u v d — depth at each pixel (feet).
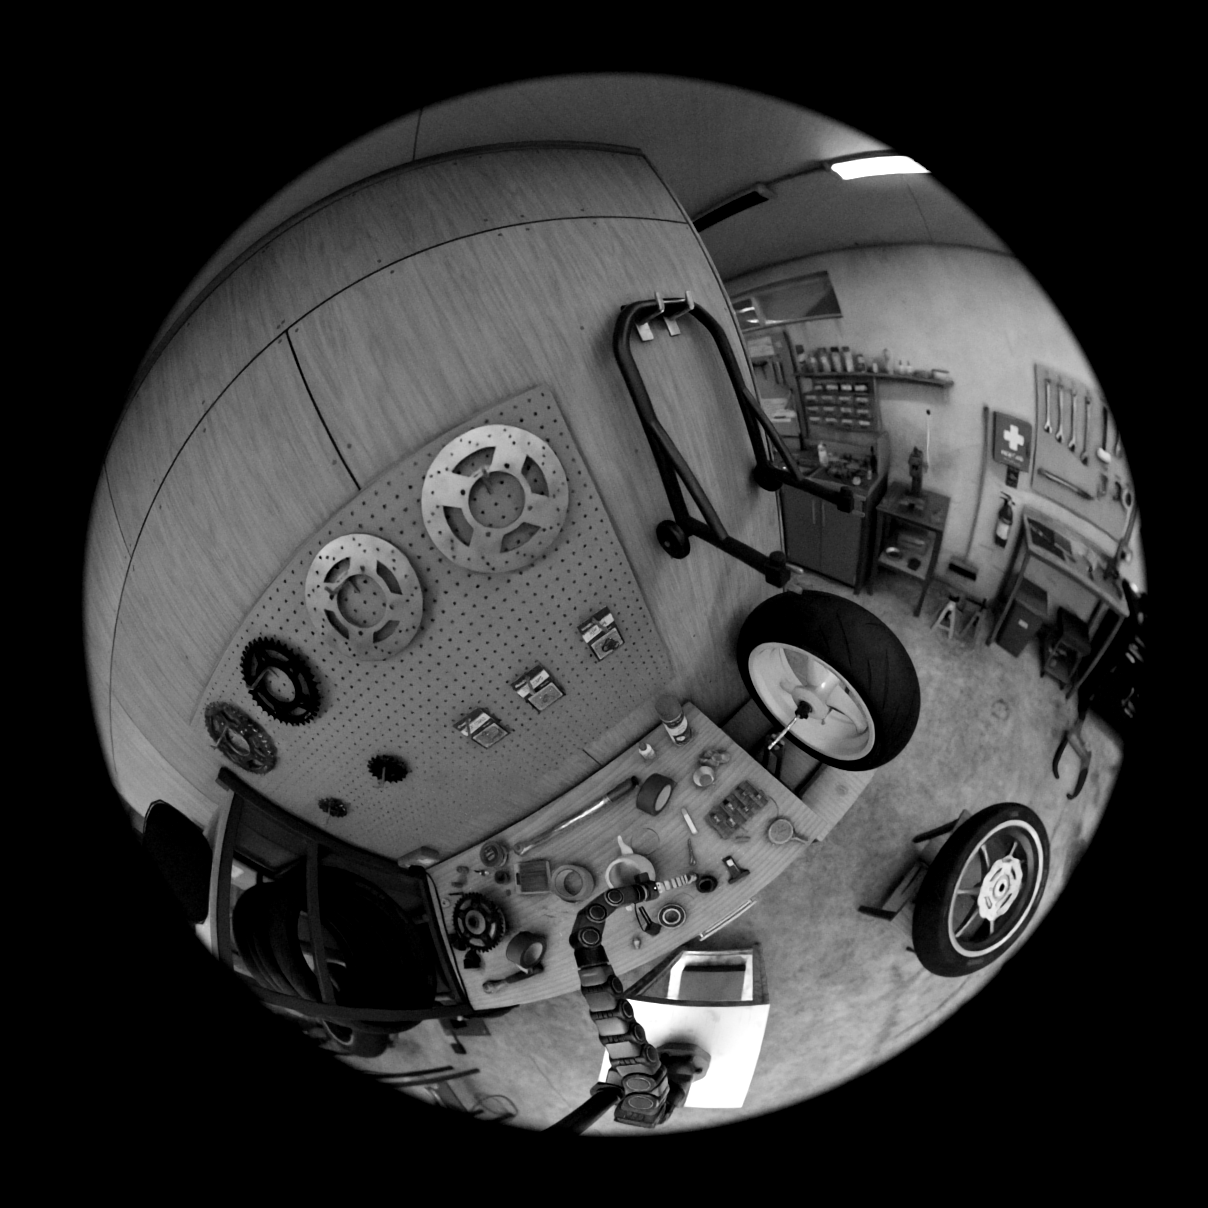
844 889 2.293
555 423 1.467
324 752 1.371
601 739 2.779
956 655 3.755
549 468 1.507
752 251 2.889
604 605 2.106
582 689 2.313
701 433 1.998
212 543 0.635
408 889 2.405
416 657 1.571
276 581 0.960
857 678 1.575
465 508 1.381
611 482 1.835
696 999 1.448
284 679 1.108
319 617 1.138
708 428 2.009
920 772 2.906
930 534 4.846
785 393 6.246
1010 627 2.634
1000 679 2.664
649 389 1.677
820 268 2.770
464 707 1.858
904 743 1.469
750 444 2.270
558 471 1.535
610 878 1.929
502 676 1.921
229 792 0.710
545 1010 1.794
